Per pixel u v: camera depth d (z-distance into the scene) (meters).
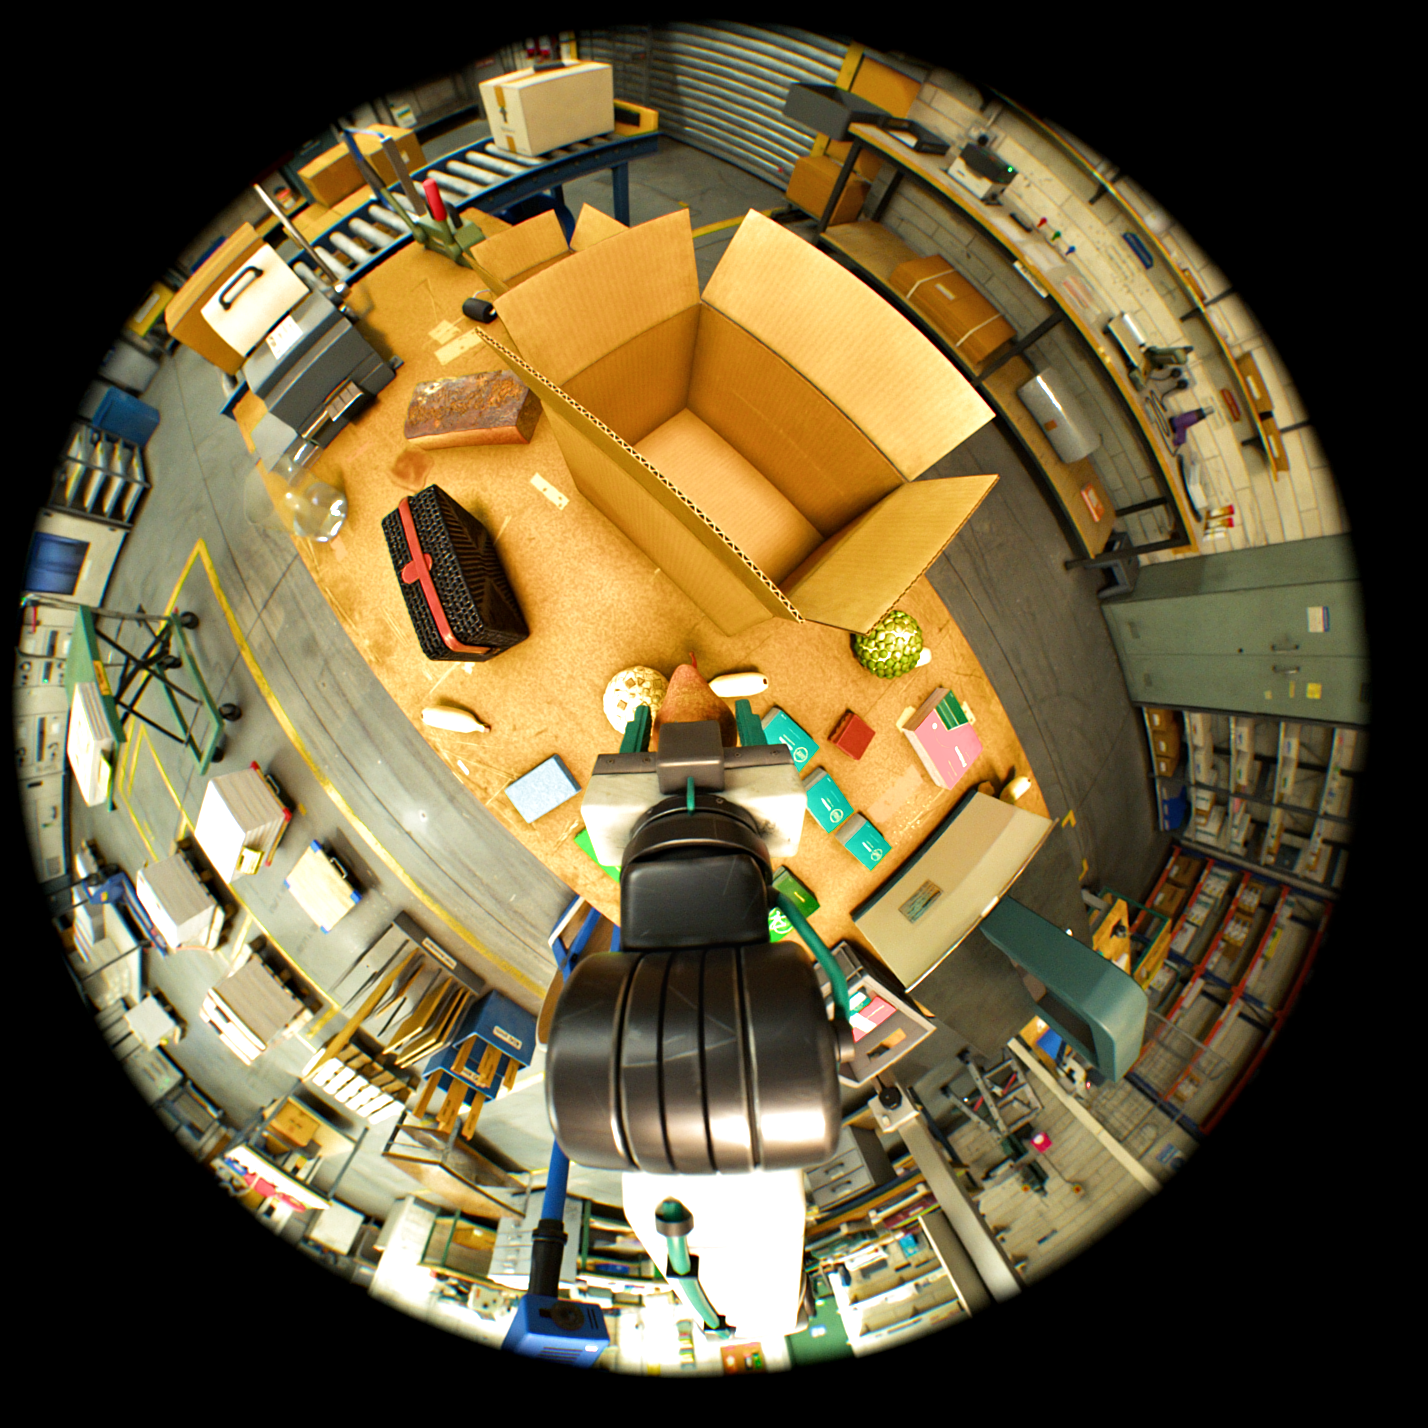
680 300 0.269
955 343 1.195
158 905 0.728
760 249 0.213
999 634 1.557
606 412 0.370
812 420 0.348
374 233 0.362
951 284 1.047
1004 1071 2.076
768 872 0.148
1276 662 0.615
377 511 0.454
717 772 0.169
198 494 0.993
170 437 0.856
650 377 0.363
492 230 0.403
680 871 0.133
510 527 0.485
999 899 0.389
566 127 0.325
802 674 0.546
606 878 0.540
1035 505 1.542
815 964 0.581
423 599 0.333
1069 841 1.771
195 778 1.134
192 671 0.943
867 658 0.497
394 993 1.000
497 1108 1.498
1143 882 2.072
